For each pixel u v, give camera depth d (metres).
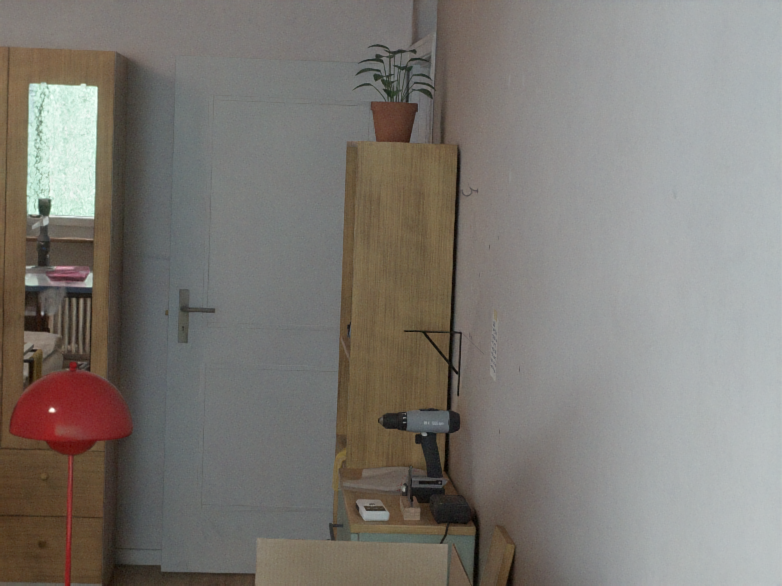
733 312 2.077
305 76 6.773
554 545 3.259
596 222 2.951
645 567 2.498
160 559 7.028
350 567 3.342
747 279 2.021
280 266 6.829
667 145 2.447
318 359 6.870
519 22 3.943
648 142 2.569
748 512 1.986
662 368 2.433
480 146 4.586
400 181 5.005
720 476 2.111
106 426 3.209
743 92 2.065
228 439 6.872
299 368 6.865
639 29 2.658
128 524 7.019
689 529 2.253
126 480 7.003
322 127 6.795
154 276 6.942
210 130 6.762
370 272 5.021
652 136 2.544
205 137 6.766
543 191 3.524
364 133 6.808
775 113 1.932
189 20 6.867
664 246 2.445
